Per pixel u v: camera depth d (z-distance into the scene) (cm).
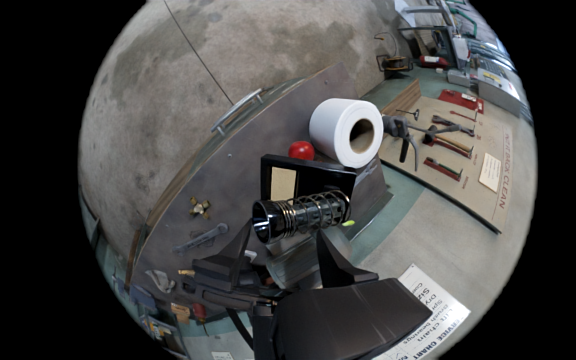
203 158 37.7
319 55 116.4
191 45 66.8
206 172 31.6
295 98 35.0
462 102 71.2
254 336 5.5
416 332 18.9
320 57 117.6
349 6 100.7
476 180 39.9
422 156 67.1
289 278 38.0
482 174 38.2
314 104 37.7
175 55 63.2
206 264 7.5
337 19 105.1
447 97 84.0
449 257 33.8
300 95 35.3
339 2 95.0
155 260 28.7
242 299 8.1
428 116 81.3
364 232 63.4
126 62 30.6
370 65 142.5
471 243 29.7
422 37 126.3
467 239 32.3
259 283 34.6
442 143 63.6
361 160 36.6
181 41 59.7
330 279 12.8
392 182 72.6
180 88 78.0
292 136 38.4
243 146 33.8
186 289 6.8
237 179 35.9
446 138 58.2
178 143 92.4
